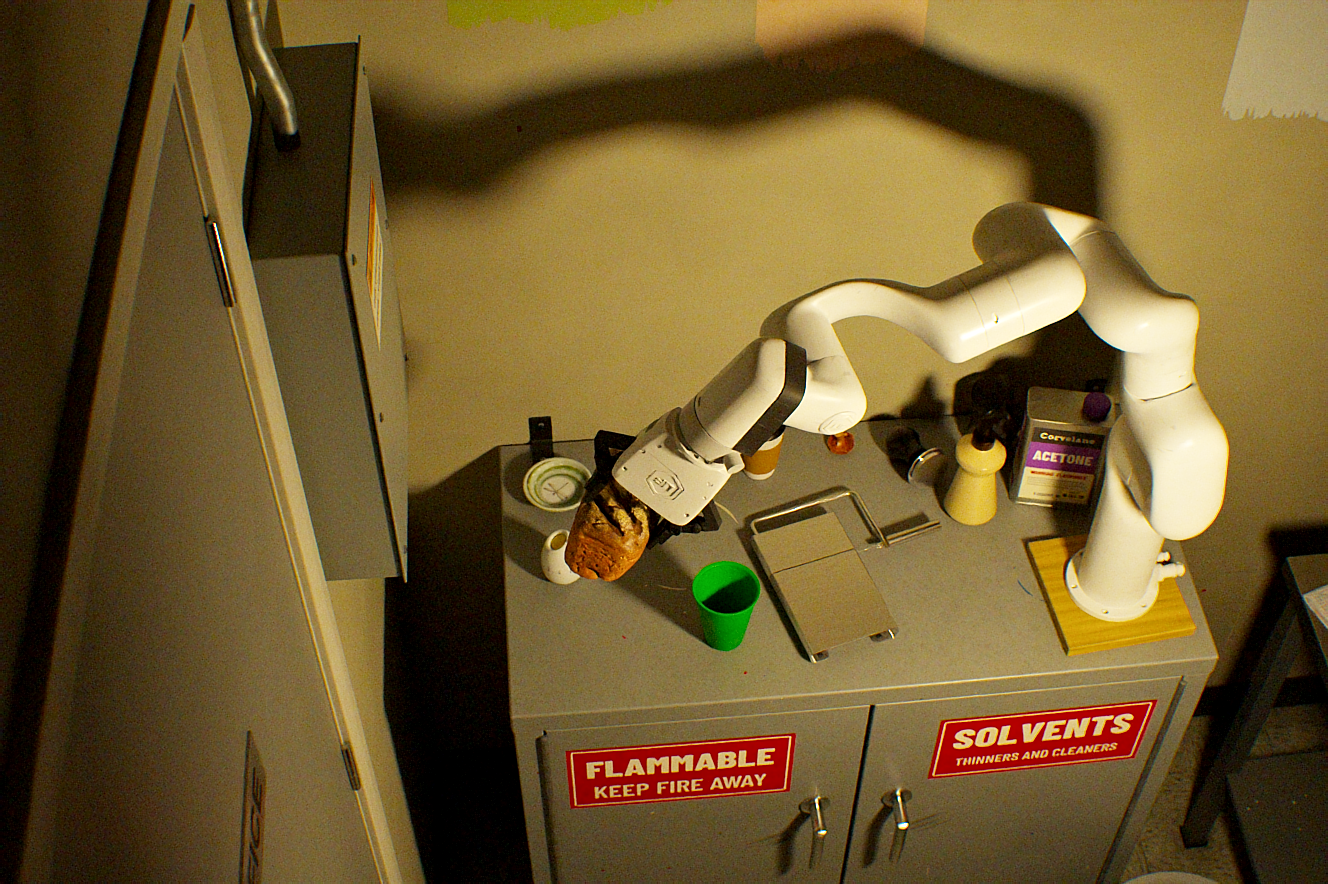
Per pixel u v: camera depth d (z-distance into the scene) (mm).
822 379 1735
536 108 2043
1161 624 2228
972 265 2292
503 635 2820
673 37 1983
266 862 1402
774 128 2095
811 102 2070
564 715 2175
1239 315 2404
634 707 2178
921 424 2492
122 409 1044
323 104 1637
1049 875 2640
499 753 3079
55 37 922
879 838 2493
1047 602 2271
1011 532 2358
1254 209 2254
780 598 2266
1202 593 2908
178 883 1087
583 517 1887
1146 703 2284
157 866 1037
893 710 2236
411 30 1945
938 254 2273
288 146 1586
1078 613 2243
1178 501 1959
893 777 2365
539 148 2088
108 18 1045
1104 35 2025
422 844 2744
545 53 1985
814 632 2220
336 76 1667
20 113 852
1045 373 2462
